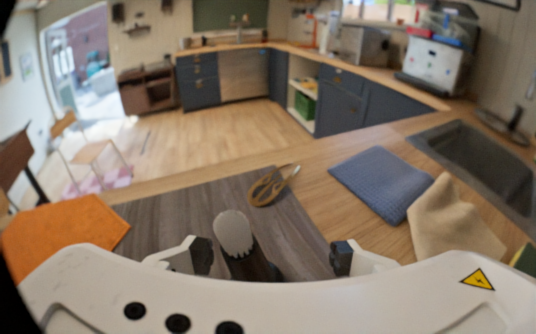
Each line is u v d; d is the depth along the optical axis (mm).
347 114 1522
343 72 1432
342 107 1557
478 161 593
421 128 526
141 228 180
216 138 2034
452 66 853
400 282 58
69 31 2759
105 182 1167
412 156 395
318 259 196
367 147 409
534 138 609
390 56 1556
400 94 1043
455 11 679
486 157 562
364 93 1297
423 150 414
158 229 188
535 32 502
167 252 69
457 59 814
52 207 120
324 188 297
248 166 323
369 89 1247
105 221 162
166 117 2377
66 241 101
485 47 840
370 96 1266
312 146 393
